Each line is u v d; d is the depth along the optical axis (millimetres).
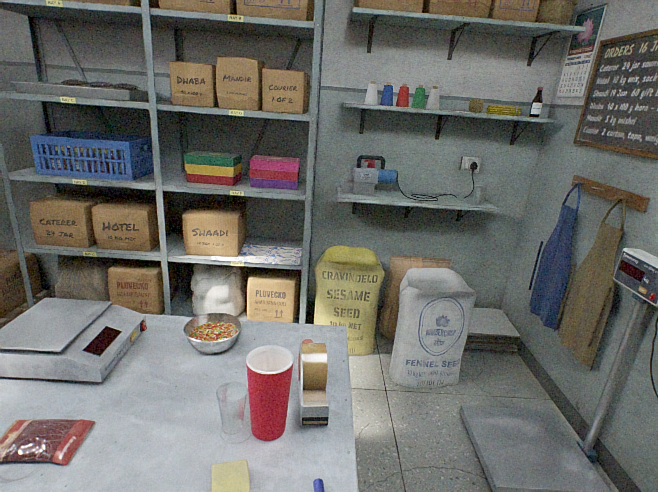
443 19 2016
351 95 2401
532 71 2362
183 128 2450
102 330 967
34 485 659
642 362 1625
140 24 2197
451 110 2433
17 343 868
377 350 2538
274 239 2673
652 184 1633
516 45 2315
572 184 2124
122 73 2352
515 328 2669
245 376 950
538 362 2371
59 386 875
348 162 2536
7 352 858
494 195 2614
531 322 2477
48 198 2323
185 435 776
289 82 2017
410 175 2566
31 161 2521
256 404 744
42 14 2113
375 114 2439
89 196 2427
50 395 848
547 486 1610
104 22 2228
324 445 778
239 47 2309
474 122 2458
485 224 2681
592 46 2054
